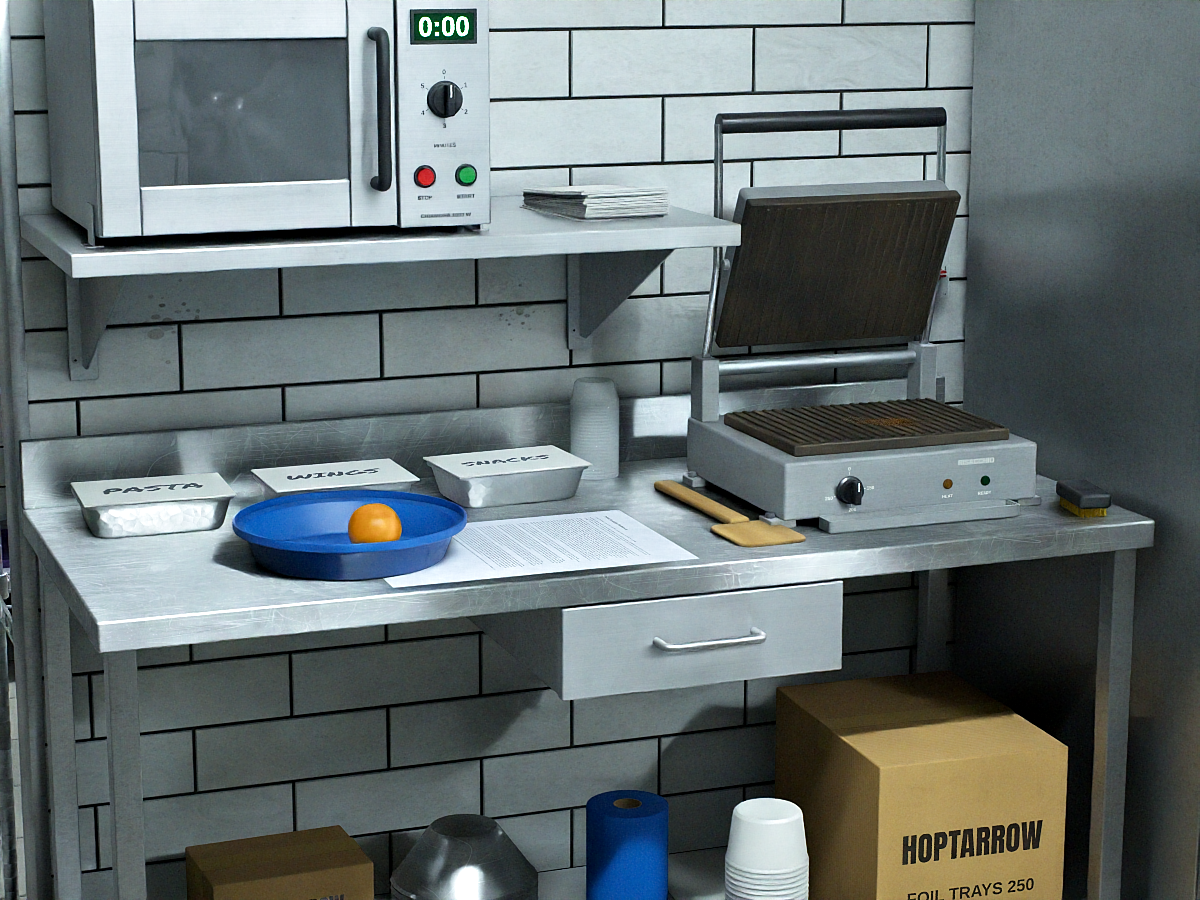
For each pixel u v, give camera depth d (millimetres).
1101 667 3574
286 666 3776
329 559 3156
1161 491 3536
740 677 3320
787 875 3493
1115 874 3628
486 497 3566
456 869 3672
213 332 3634
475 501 3562
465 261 3750
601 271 3719
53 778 3595
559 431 3830
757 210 3546
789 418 3647
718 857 3893
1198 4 3364
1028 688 3931
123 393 3604
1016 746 3621
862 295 3713
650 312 3875
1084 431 3717
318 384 3709
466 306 3768
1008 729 3698
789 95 3886
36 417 3567
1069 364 3743
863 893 3619
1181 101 3418
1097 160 3629
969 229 3999
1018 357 3884
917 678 3947
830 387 3981
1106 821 3603
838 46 3899
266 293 3651
